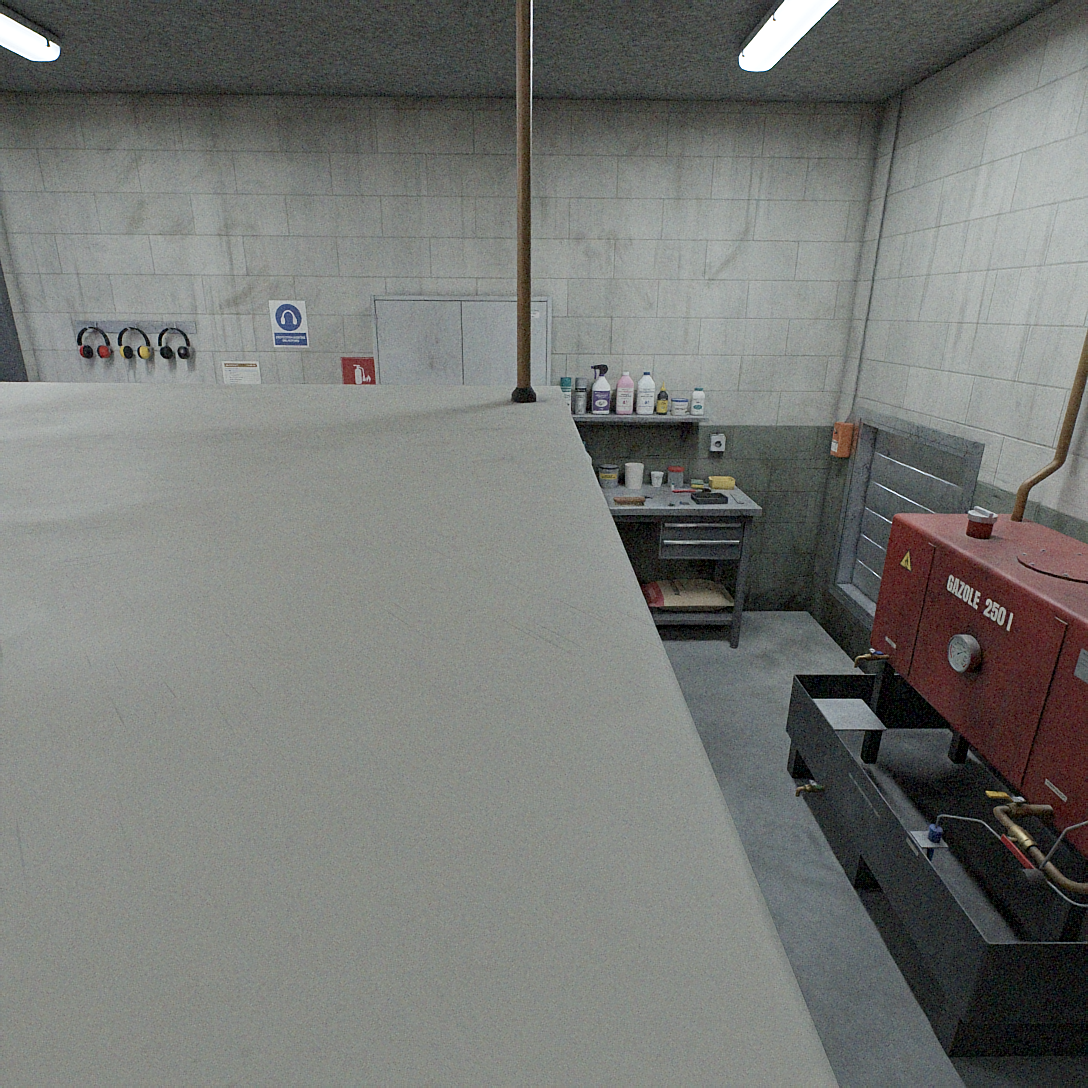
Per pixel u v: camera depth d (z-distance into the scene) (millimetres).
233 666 283
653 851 188
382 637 309
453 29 2604
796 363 3903
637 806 205
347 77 3158
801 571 4325
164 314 3771
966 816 2389
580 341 3847
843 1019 1873
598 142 3524
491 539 441
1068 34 2289
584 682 273
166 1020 143
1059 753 1652
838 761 2389
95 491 547
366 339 3828
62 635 308
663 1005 147
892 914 2201
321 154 3526
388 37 2686
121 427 834
